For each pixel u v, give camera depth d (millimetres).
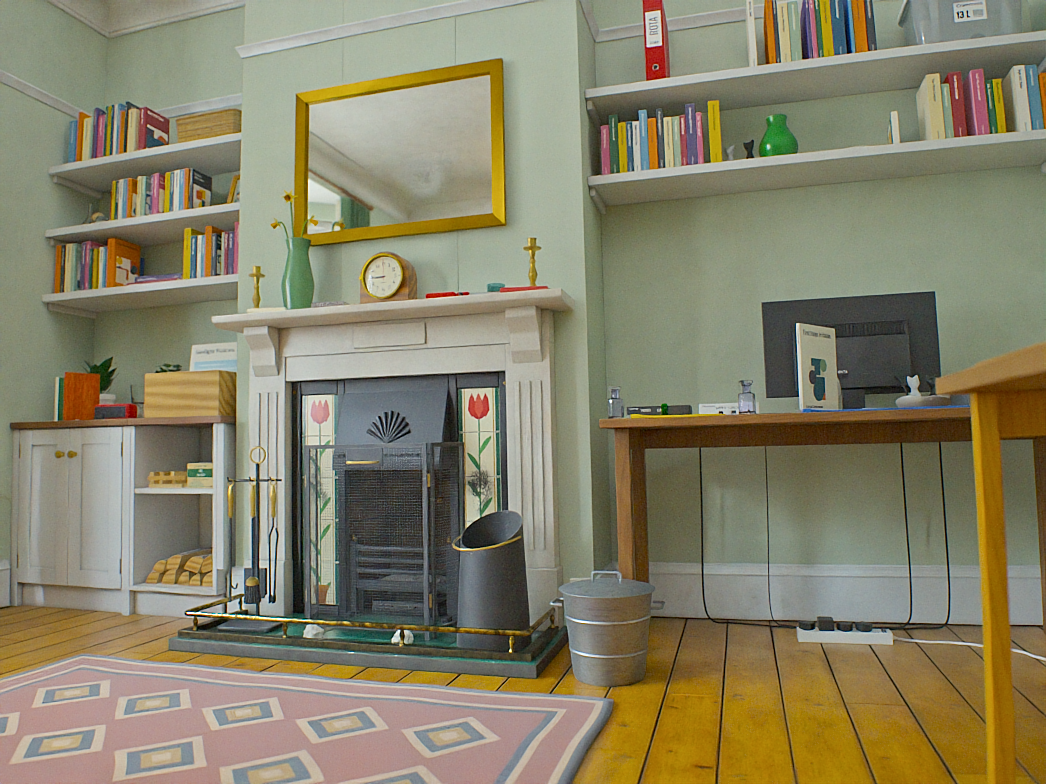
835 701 1817
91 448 3050
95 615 2929
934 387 2321
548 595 2453
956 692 1836
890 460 2609
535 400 2531
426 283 2756
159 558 3081
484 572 2229
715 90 2691
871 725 1651
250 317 2719
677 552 2787
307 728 1703
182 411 2947
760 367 2755
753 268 2789
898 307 2456
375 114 2850
